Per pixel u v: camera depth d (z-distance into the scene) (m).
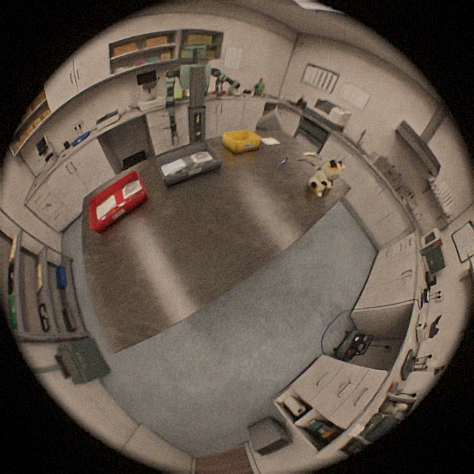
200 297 0.330
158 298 0.309
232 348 0.960
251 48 0.825
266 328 1.074
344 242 1.628
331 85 1.087
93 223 0.328
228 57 0.932
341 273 1.413
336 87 1.056
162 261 0.353
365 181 1.411
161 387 0.645
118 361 0.651
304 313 1.167
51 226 0.744
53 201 0.640
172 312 0.301
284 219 0.474
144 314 0.282
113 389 0.424
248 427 0.483
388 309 0.674
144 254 0.351
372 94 0.653
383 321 0.730
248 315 1.111
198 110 0.963
